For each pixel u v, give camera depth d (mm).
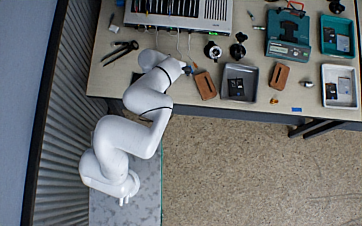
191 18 1594
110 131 928
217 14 1602
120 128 930
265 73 1604
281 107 1573
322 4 1694
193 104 1563
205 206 2346
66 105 1433
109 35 1620
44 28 1152
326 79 1605
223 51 1620
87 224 2024
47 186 1277
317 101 1584
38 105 1155
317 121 1955
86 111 1805
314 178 2405
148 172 1472
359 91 1602
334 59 1632
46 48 1195
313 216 2349
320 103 1583
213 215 2335
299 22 1627
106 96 1559
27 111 1085
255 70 1579
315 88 1597
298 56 1583
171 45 1618
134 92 977
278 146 2446
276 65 1585
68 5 1312
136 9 1549
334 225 2338
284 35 1600
